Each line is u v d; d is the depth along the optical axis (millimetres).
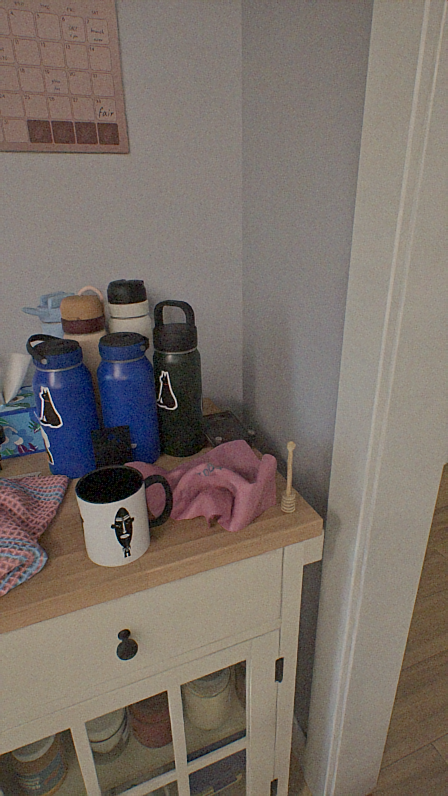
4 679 540
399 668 871
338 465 691
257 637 690
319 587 859
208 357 998
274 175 762
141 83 760
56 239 800
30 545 534
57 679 571
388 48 468
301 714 1054
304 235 706
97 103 741
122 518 516
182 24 750
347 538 702
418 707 1203
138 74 753
